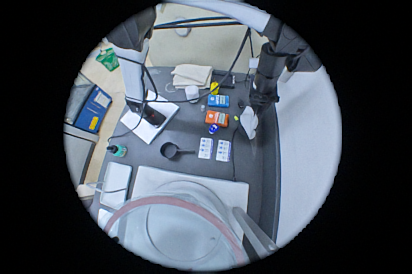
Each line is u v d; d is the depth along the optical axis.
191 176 0.328
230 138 0.428
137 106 0.327
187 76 0.504
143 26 0.120
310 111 0.217
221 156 0.402
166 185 0.306
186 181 0.310
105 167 0.391
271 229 0.247
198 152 0.411
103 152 1.212
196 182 0.319
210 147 0.415
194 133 0.437
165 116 0.435
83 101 1.017
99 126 1.345
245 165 0.390
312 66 0.144
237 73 0.554
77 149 0.975
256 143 0.418
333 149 0.150
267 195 0.316
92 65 1.926
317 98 0.196
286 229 0.213
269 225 0.261
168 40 0.474
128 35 0.114
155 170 0.333
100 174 0.380
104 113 1.348
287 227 0.212
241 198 0.300
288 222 0.215
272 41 0.134
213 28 0.398
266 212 0.295
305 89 0.234
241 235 0.262
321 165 0.171
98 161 1.170
